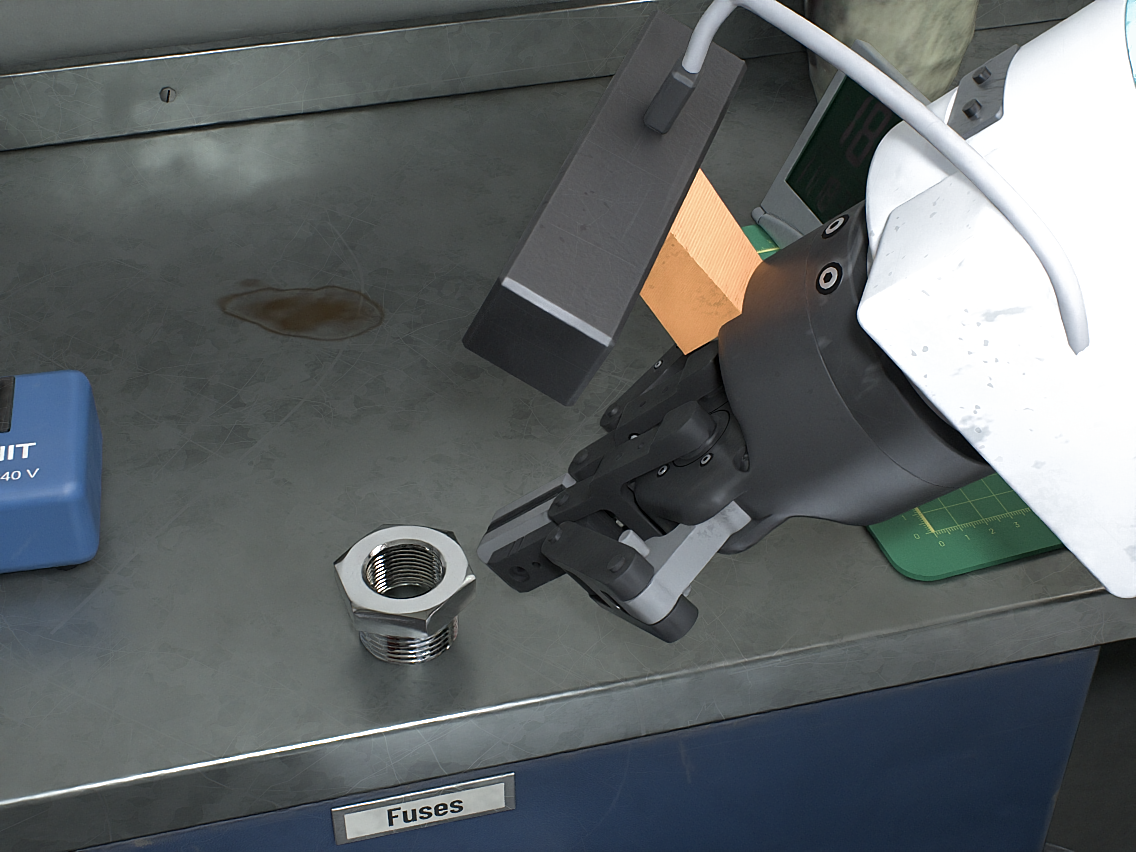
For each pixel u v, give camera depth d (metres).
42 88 0.807
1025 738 0.654
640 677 0.574
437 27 0.838
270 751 0.551
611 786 0.610
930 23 0.776
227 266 0.752
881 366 0.406
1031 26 0.921
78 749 0.550
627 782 0.611
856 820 0.661
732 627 0.591
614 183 0.422
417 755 0.568
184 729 0.556
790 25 0.392
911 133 0.401
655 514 0.471
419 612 0.555
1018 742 0.655
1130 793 1.441
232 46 0.819
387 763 0.566
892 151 0.402
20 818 0.540
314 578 0.608
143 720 0.559
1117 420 0.355
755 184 0.802
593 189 0.417
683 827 0.636
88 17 0.804
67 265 0.752
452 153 0.823
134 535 0.624
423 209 0.786
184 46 0.819
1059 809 1.429
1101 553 0.380
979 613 0.597
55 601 0.599
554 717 0.573
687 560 0.449
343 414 0.676
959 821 0.678
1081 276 0.357
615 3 0.854
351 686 0.570
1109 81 0.355
